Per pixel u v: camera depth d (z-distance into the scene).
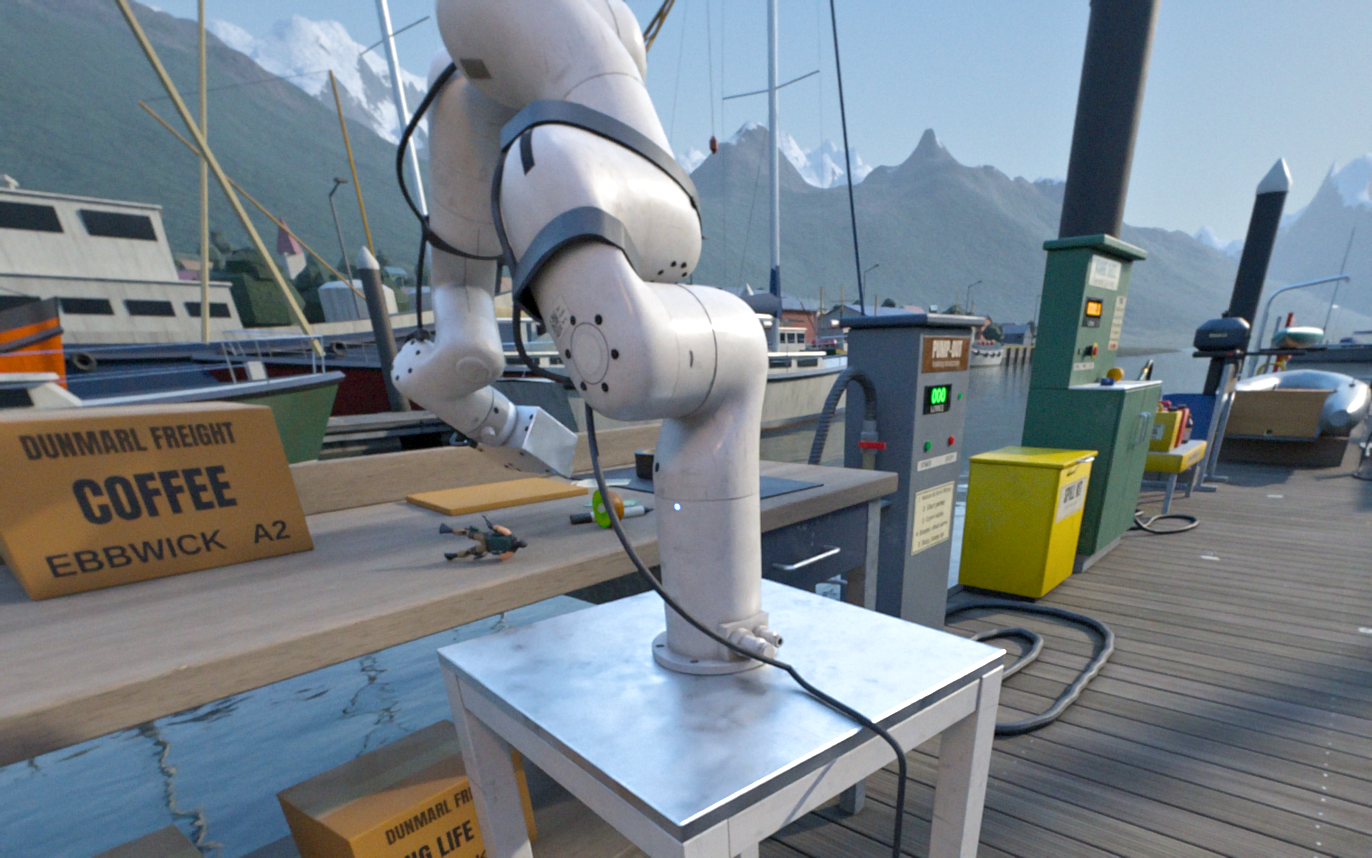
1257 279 10.588
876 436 2.221
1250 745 2.089
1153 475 6.030
